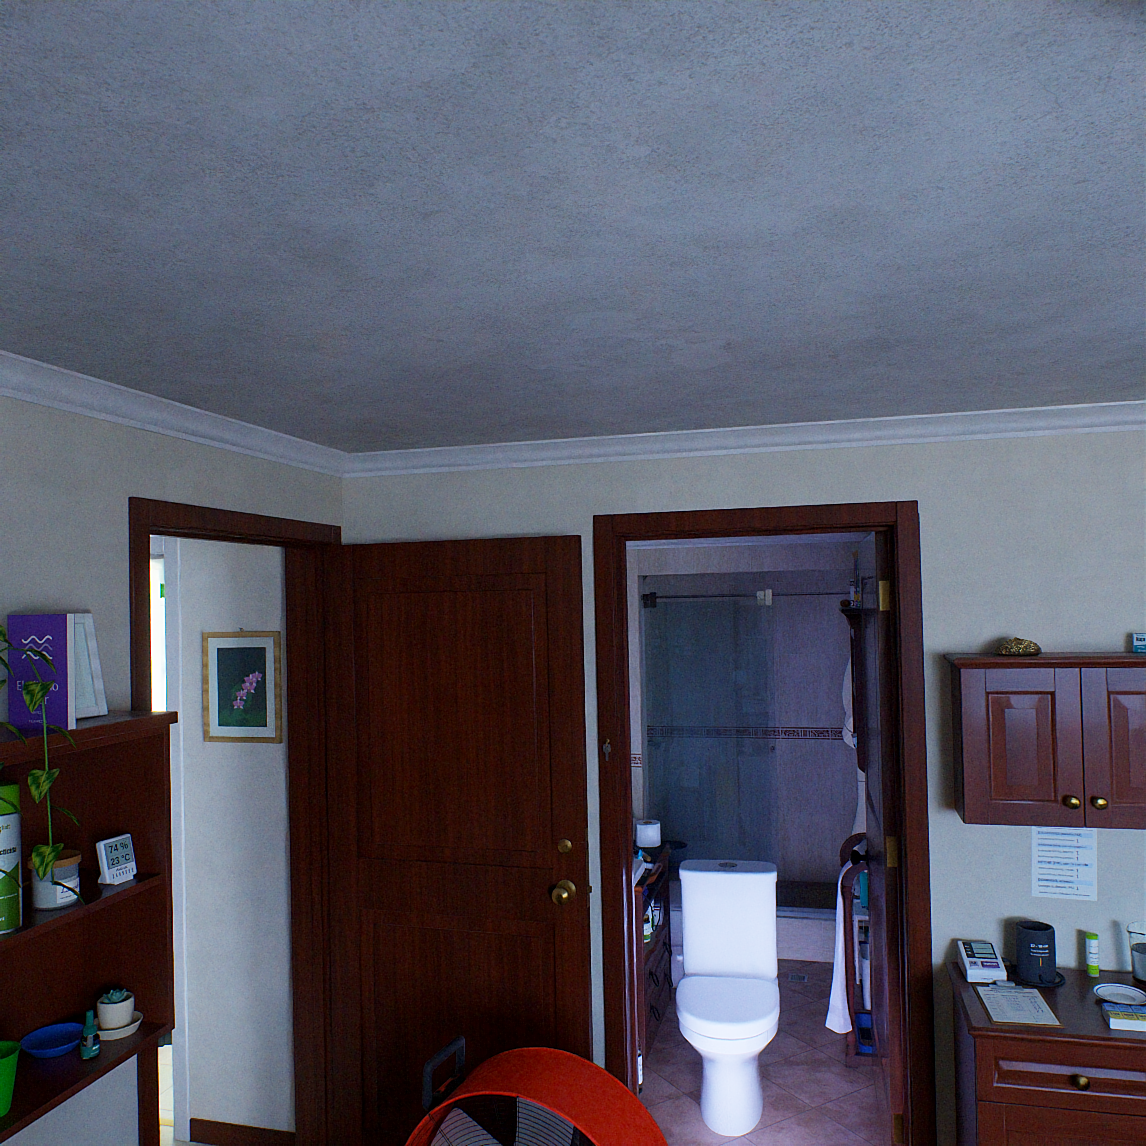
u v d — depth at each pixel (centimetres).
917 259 140.8
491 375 207.3
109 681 210.6
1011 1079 221.7
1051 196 119.0
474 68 87.8
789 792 588.4
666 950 428.3
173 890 328.8
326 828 304.6
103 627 209.3
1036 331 181.3
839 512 273.8
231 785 325.2
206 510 243.6
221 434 249.4
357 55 85.2
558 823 278.8
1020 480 262.8
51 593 195.3
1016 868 261.3
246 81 88.9
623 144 103.2
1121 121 100.0
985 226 128.5
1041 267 145.3
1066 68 89.6
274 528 273.8
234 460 258.2
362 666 298.3
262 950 321.1
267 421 252.5
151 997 195.0
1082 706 240.6
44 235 124.0
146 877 192.1
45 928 165.1
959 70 89.7
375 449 302.2
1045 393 238.7
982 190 116.9
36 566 191.7
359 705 298.4
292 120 96.4
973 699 247.2
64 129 96.8
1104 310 168.4
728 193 116.4
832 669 583.1
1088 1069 217.5
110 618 211.4
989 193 117.8
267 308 157.1
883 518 270.6
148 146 100.9
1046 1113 219.0
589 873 292.4
